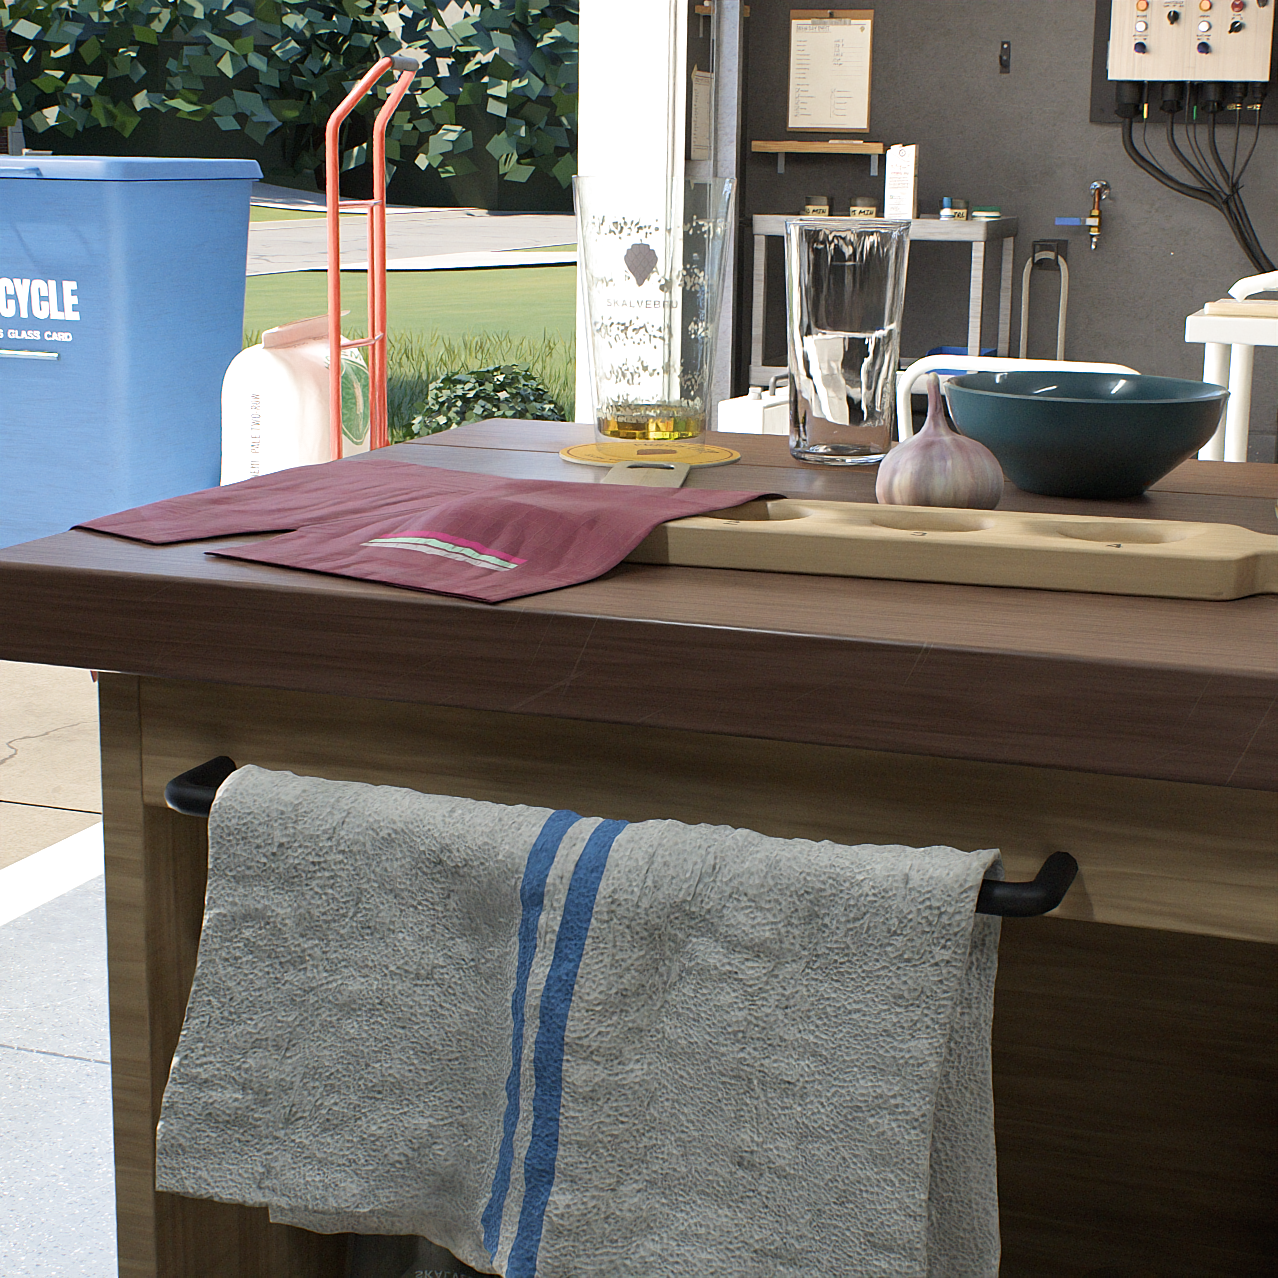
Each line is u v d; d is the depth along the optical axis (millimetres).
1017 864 847
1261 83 5755
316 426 5092
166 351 5898
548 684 874
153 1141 1001
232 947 892
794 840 825
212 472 6188
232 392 5088
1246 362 3794
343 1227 943
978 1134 838
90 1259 2332
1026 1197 1245
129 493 5846
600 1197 851
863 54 6221
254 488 1131
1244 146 5955
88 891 3457
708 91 6034
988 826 848
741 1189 844
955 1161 841
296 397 5052
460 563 940
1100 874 837
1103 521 979
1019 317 6228
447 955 871
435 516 982
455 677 886
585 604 878
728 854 826
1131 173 6061
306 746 936
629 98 5828
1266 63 5663
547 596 892
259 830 876
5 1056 2838
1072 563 915
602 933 832
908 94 6213
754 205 6410
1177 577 905
